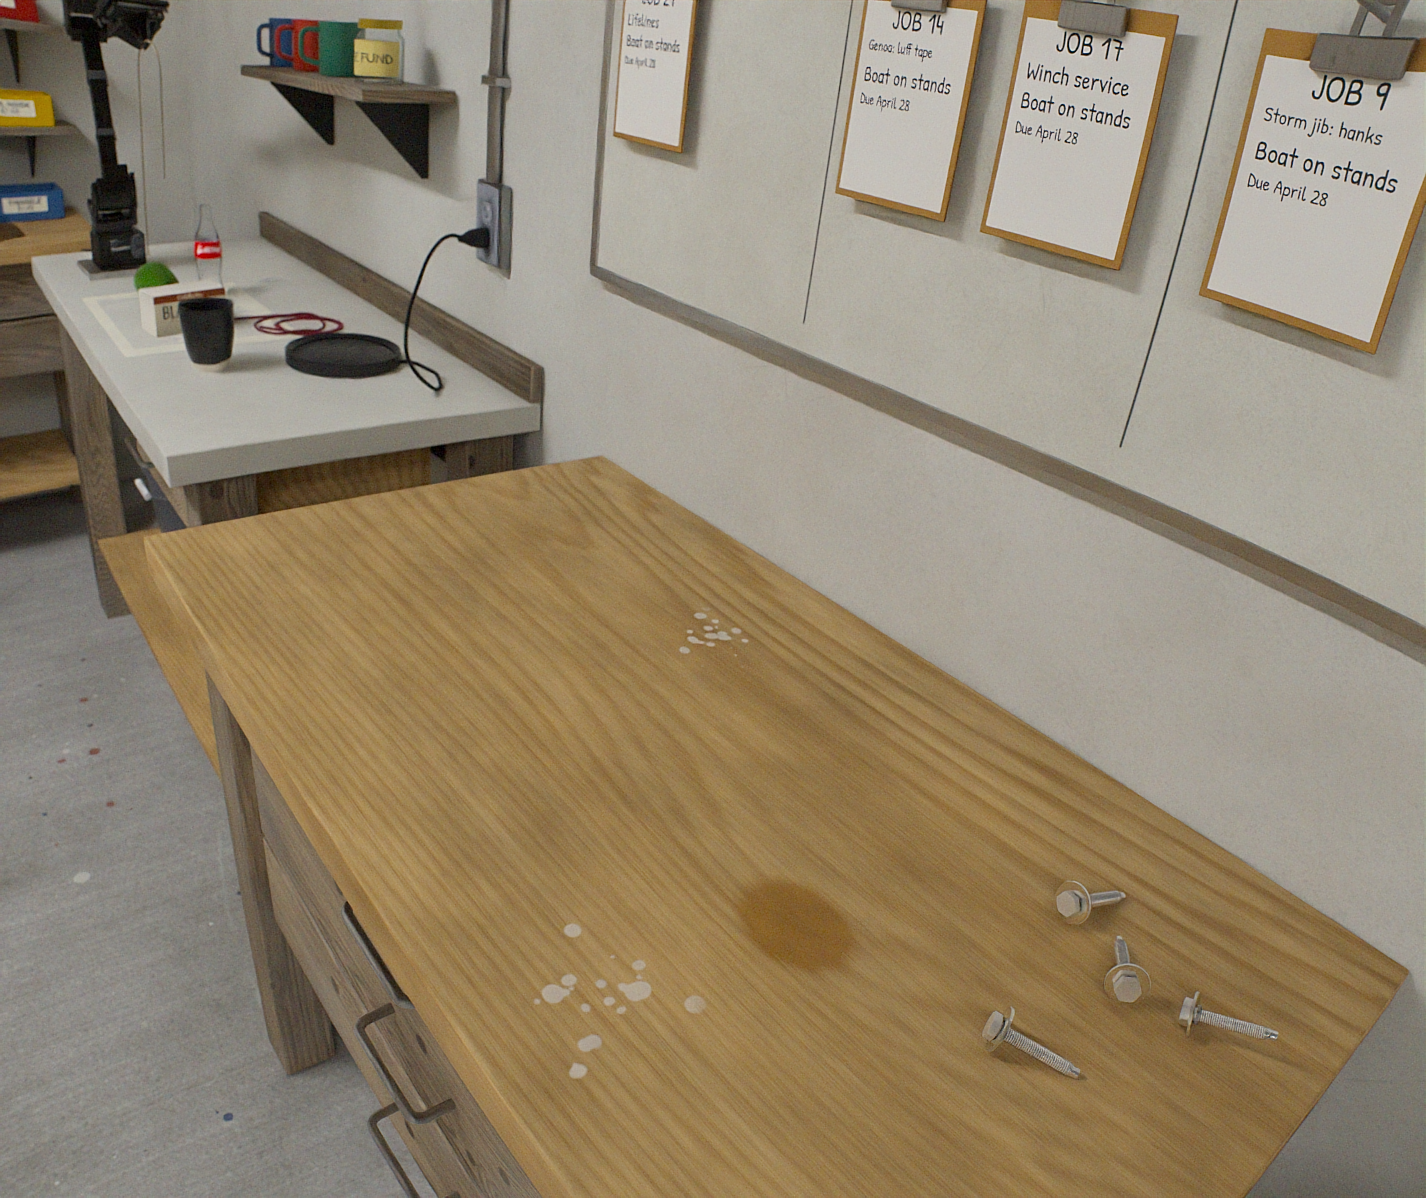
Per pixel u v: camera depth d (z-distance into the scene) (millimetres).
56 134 2489
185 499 1431
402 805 811
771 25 1048
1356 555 723
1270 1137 616
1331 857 800
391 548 1181
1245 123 694
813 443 1165
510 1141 609
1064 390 885
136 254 2039
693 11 1105
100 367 1578
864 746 947
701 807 848
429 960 683
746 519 1288
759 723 960
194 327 1522
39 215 2558
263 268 2176
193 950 1680
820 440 1155
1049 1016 696
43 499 3024
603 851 791
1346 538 727
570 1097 606
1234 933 782
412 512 1269
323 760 847
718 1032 659
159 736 2149
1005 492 978
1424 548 682
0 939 1625
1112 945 761
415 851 769
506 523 1271
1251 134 693
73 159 2704
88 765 2038
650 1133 591
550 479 1406
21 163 2625
